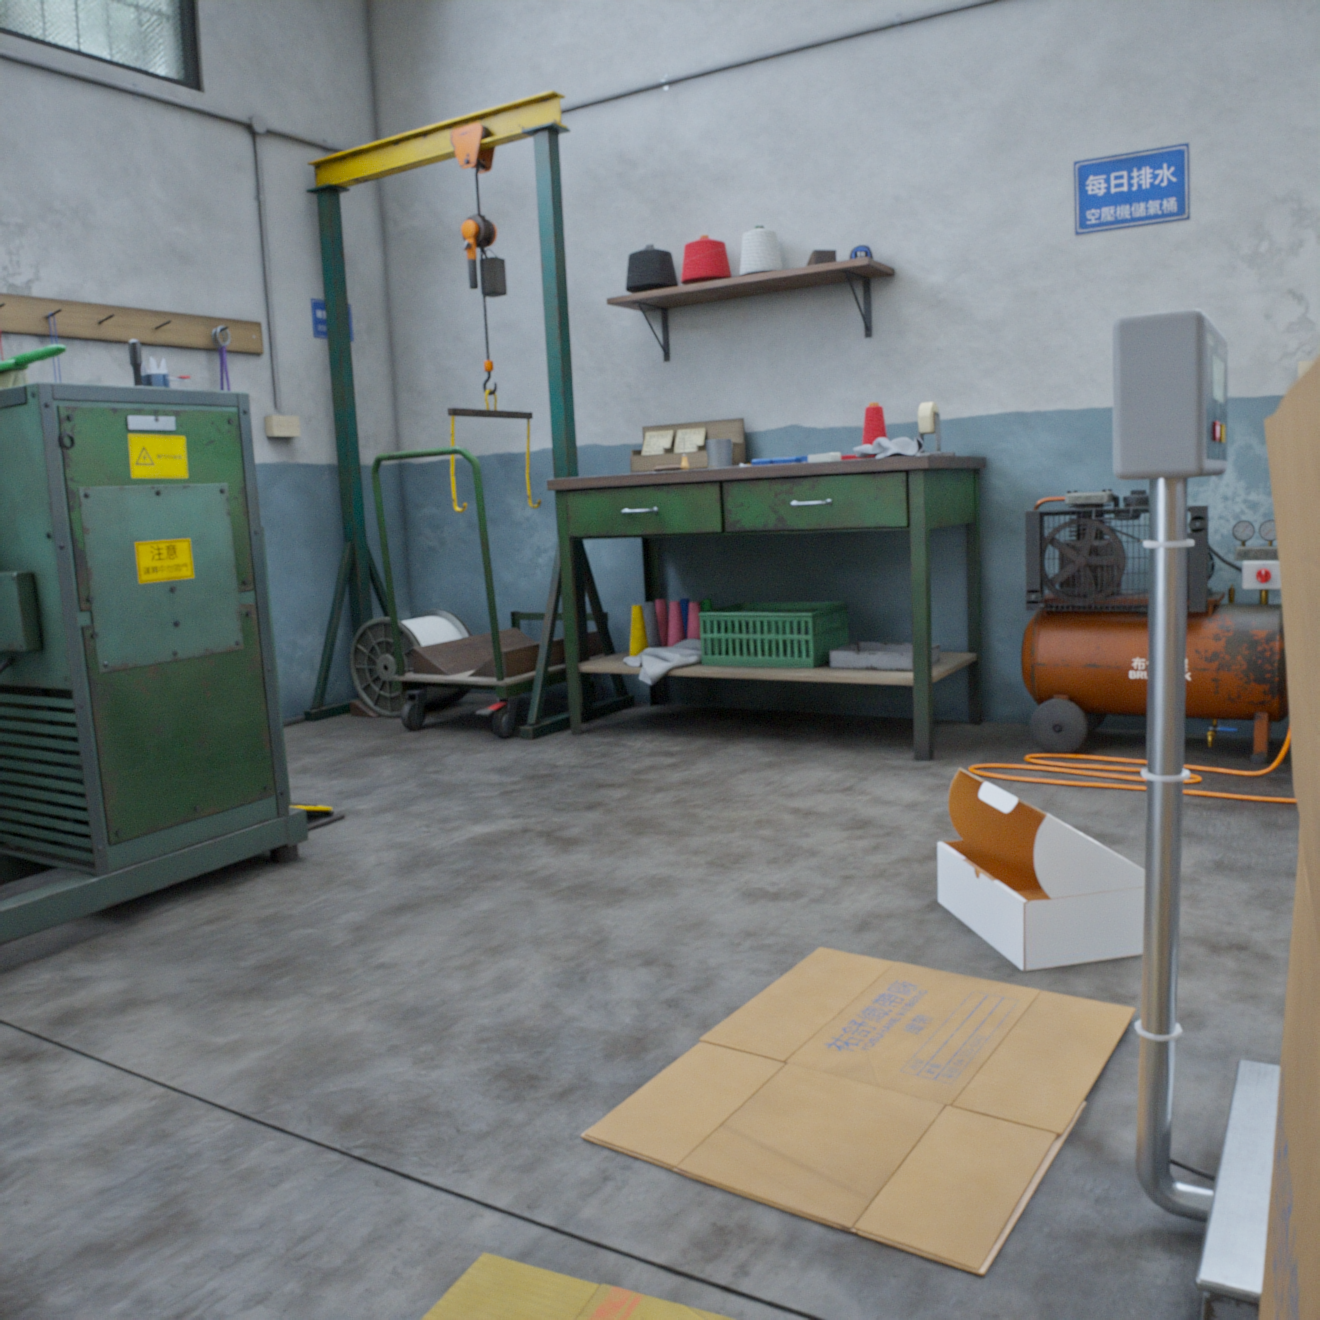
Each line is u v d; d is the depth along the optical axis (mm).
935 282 3344
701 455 3677
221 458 2199
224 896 2205
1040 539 3002
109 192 3409
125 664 2034
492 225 3714
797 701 3786
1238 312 2943
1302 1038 457
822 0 3383
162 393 2081
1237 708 2793
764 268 3457
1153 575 993
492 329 4201
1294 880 1978
